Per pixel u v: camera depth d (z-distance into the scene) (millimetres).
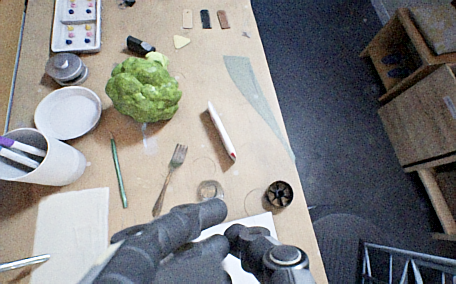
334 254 914
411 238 1286
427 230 1316
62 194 417
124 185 437
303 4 1849
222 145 493
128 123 481
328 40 1744
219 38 597
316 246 447
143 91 386
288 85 1542
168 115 467
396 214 1324
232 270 391
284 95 1508
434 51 1247
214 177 467
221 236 175
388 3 1821
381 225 1288
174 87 422
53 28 513
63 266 379
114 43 546
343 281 882
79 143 453
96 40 518
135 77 377
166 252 124
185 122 500
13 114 455
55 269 376
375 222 1289
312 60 1650
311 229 457
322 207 1046
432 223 1335
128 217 418
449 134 1118
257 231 172
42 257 363
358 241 945
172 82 422
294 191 480
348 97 1577
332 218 964
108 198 425
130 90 378
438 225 1336
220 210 167
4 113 405
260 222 425
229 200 455
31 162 373
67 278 374
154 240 116
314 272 430
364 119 1530
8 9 450
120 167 448
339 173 1365
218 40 594
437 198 1266
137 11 591
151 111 408
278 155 504
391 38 1577
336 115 1510
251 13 645
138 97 386
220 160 481
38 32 528
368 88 1631
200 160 475
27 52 506
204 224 156
